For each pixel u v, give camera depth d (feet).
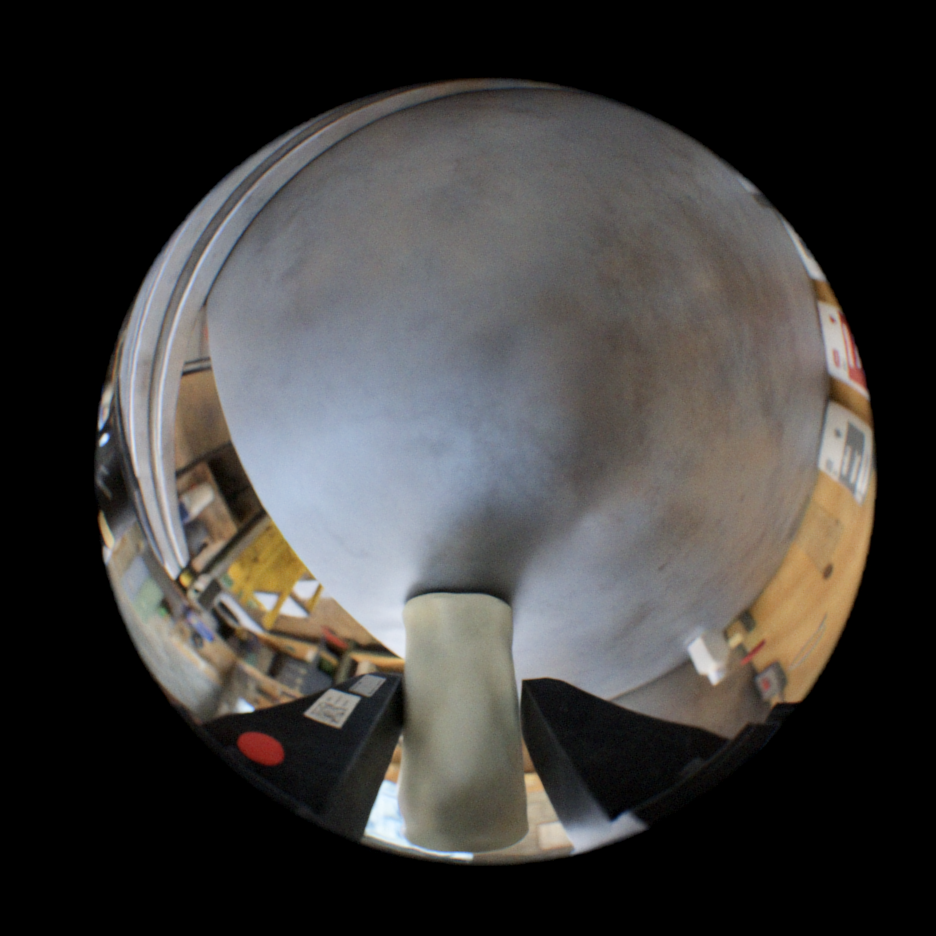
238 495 3.365
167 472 0.166
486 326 0.170
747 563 0.398
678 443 0.217
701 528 0.283
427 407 0.197
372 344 0.170
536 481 0.231
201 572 1.553
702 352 0.170
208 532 2.876
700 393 0.191
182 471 1.561
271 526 3.708
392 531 0.251
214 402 2.453
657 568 0.312
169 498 0.189
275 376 0.170
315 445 0.205
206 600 1.016
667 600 0.374
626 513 0.254
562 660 0.451
